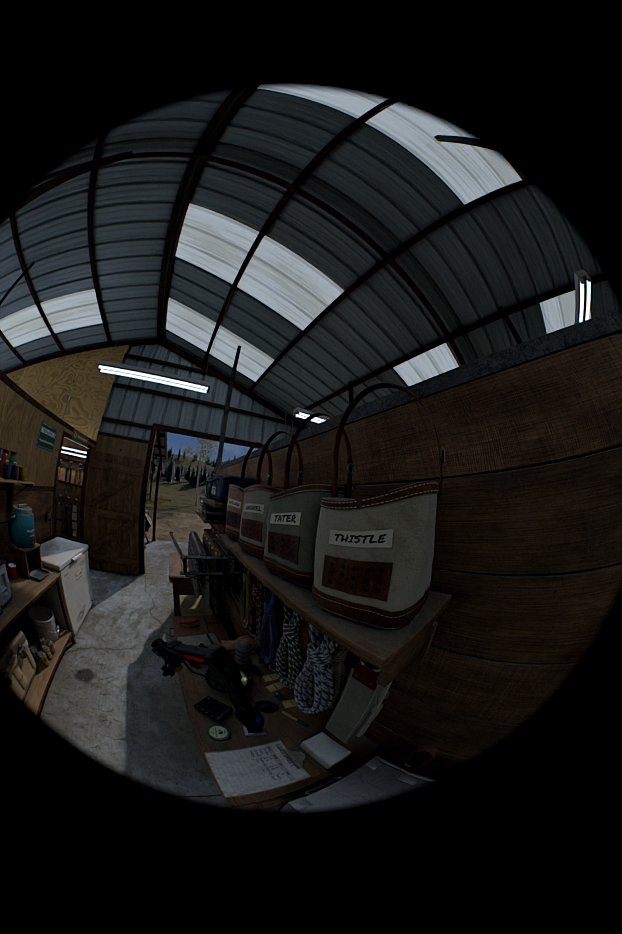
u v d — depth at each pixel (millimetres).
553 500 155
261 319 2747
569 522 108
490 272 856
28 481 781
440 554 363
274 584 457
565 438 142
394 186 606
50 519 1269
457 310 1481
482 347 1651
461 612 259
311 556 439
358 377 3214
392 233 1102
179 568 1816
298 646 476
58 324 1769
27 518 664
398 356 2491
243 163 629
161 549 4407
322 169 647
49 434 1315
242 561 649
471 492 334
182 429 3664
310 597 390
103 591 1744
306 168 646
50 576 712
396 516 280
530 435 221
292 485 1008
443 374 424
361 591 273
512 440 261
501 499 267
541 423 197
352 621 281
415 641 212
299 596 395
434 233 880
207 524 9421
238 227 1444
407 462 506
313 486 481
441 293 1441
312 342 2871
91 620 1077
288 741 210
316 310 2341
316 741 194
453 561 328
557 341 127
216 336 3373
